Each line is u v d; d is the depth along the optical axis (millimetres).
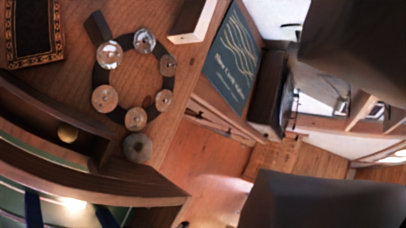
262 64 717
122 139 254
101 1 220
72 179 110
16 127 123
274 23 647
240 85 589
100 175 150
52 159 150
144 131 282
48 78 178
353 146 1557
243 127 652
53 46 156
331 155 2642
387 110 336
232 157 2054
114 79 243
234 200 2383
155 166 299
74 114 168
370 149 1292
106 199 118
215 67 478
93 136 207
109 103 232
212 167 1744
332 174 2463
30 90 135
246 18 628
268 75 670
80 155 176
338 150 2172
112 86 242
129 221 218
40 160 103
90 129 163
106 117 236
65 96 195
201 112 635
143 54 275
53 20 153
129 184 162
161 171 1249
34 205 100
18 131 124
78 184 108
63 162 159
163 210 198
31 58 139
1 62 131
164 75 296
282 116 613
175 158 1347
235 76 560
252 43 651
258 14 651
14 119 131
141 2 266
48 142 149
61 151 159
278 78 629
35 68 165
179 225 219
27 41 134
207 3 271
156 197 157
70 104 199
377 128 647
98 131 169
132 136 249
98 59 219
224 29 505
